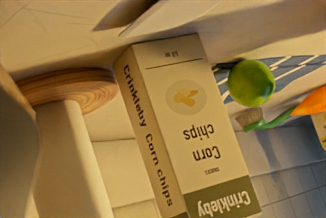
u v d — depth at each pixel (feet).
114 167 3.014
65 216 1.798
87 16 1.451
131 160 3.152
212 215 1.678
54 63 1.695
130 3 1.461
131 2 1.457
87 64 1.798
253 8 1.801
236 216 1.707
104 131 2.819
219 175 1.726
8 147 0.298
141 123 1.782
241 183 1.746
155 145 1.733
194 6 1.517
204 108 1.774
